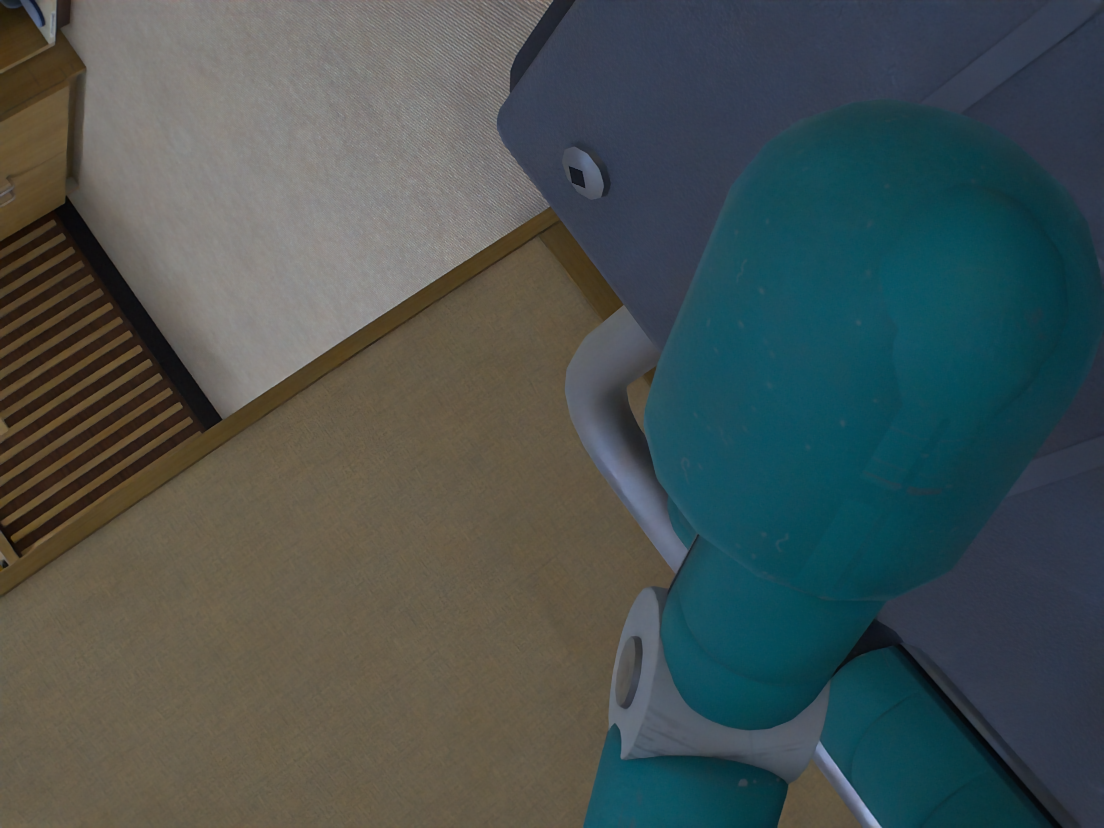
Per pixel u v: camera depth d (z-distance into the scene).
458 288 1.806
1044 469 0.180
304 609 1.621
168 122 2.942
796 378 0.069
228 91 2.576
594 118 0.216
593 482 1.804
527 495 1.765
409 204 2.253
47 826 1.443
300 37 2.208
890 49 0.160
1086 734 0.206
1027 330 0.064
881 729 0.122
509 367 1.803
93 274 3.974
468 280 1.810
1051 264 0.064
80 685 1.499
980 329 0.063
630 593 1.782
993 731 0.119
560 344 1.839
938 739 0.118
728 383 0.073
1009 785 0.111
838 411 0.068
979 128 0.071
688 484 0.078
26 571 1.501
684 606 0.086
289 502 1.648
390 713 1.625
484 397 1.779
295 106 2.378
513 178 1.949
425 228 2.258
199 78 2.654
